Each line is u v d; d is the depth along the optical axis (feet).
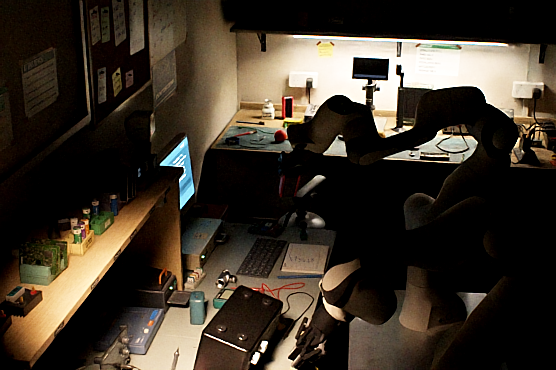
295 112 15.480
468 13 14.518
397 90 14.360
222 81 14.579
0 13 7.128
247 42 15.349
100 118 9.323
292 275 9.901
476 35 14.058
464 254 6.321
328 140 8.376
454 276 15.458
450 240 6.285
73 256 7.193
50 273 6.738
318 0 14.883
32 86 7.766
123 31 9.818
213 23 13.763
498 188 15.437
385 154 8.300
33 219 7.703
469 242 6.253
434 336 9.020
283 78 15.454
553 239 6.183
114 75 9.632
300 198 12.530
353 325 9.219
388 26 14.686
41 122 7.999
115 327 8.690
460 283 14.956
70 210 8.049
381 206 15.939
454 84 14.956
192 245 10.115
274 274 9.923
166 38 11.449
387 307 6.785
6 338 6.049
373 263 6.516
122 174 8.000
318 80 15.354
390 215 15.967
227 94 14.984
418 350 8.781
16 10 7.392
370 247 6.634
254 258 10.225
